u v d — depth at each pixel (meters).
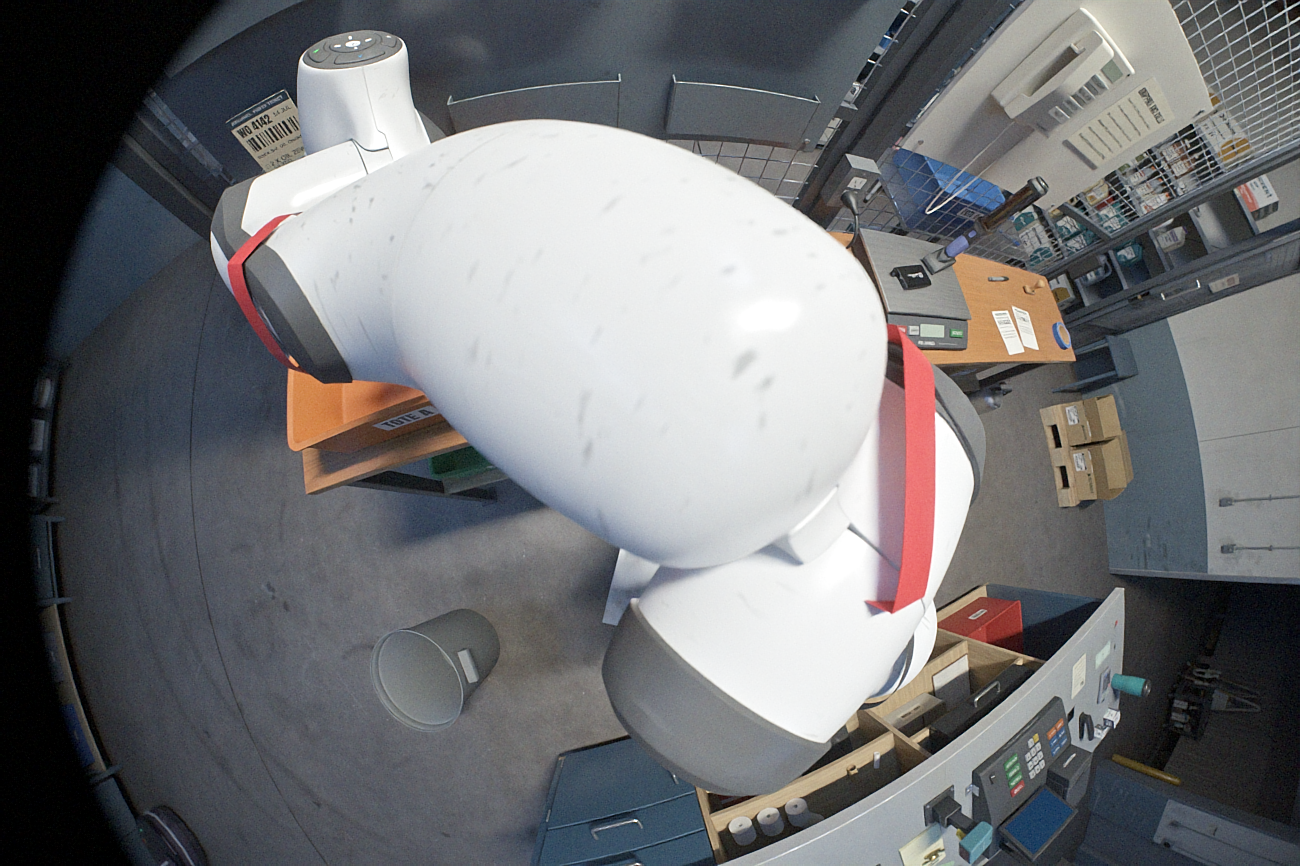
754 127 0.430
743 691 0.100
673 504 0.057
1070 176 0.556
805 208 0.705
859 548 0.112
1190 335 1.628
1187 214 1.273
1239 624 4.784
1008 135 0.459
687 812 0.807
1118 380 2.331
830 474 0.072
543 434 0.055
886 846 0.682
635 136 0.058
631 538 0.066
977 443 0.143
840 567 0.110
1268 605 4.481
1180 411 1.870
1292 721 1.975
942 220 0.978
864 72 1.520
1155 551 2.261
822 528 0.103
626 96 0.332
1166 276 1.158
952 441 0.133
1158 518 2.209
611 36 0.232
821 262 0.054
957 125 0.449
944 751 0.786
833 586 0.108
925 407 0.117
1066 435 2.288
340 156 0.083
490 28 0.159
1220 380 1.498
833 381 0.057
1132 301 1.441
